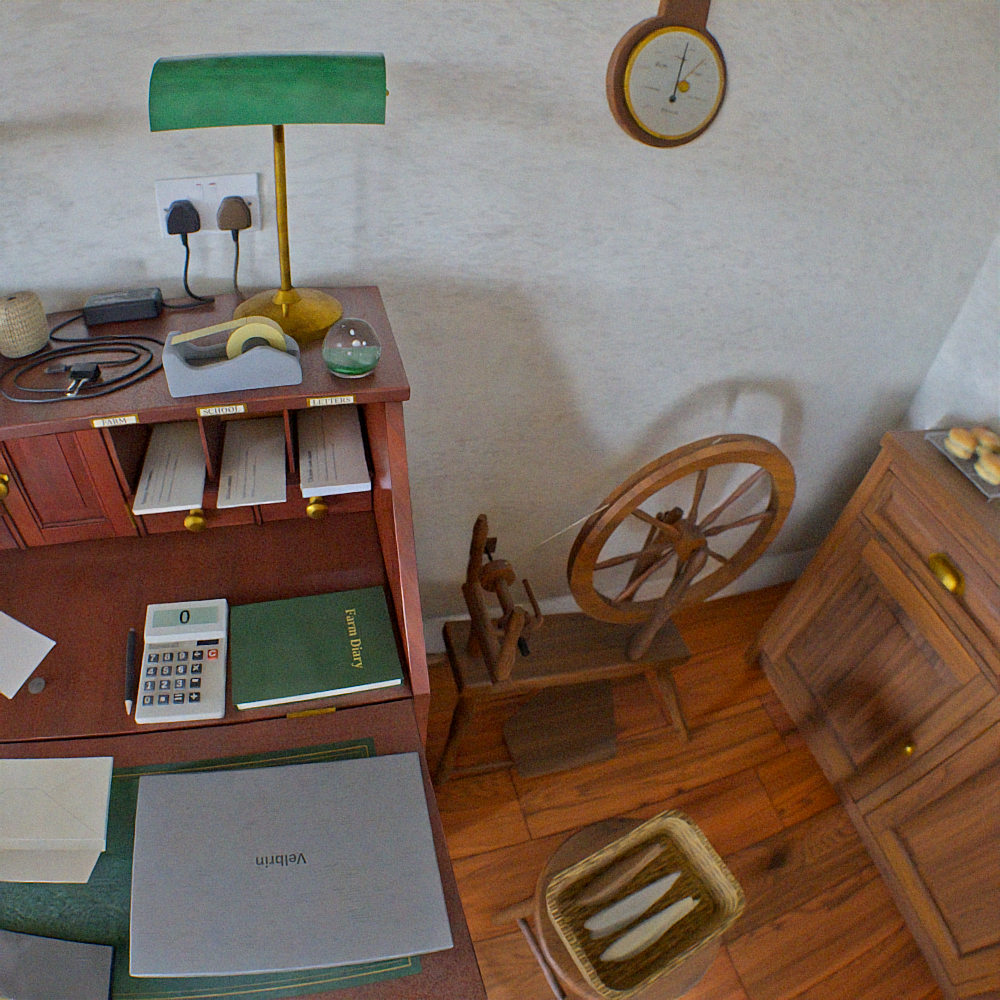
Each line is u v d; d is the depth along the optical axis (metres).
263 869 0.511
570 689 1.506
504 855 1.228
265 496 0.810
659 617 1.208
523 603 1.610
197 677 0.669
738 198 0.944
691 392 1.241
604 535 1.034
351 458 0.868
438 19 0.647
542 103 0.761
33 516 0.751
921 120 0.893
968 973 0.861
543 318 1.019
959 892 0.934
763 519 1.214
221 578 0.803
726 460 0.991
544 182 0.848
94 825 0.517
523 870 1.205
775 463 1.037
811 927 1.111
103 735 0.603
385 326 0.766
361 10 0.615
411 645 0.703
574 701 1.480
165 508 0.763
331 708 0.677
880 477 1.181
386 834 0.559
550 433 1.211
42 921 0.431
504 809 1.312
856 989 0.987
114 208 0.689
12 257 0.675
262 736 0.640
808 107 0.843
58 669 0.650
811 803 1.363
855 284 1.150
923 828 1.056
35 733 0.581
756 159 0.897
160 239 0.741
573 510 1.399
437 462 1.180
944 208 1.057
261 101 0.456
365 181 0.778
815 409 1.402
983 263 1.205
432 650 1.612
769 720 1.555
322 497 0.890
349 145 0.736
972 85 0.850
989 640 0.933
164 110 0.435
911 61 0.802
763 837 1.290
